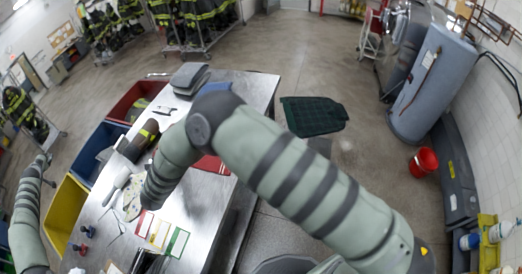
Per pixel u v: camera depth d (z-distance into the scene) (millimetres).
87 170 1055
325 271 359
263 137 226
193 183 702
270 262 1051
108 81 3142
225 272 1073
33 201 202
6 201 1429
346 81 2453
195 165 739
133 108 1318
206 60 3004
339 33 3558
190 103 975
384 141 1824
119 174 680
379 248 183
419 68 1285
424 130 1577
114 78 3165
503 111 722
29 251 116
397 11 1436
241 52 3071
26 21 1966
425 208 1337
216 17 3081
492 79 836
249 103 938
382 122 1982
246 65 2787
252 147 222
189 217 623
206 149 256
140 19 4371
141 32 4177
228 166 244
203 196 669
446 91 1122
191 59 3095
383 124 1964
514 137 578
